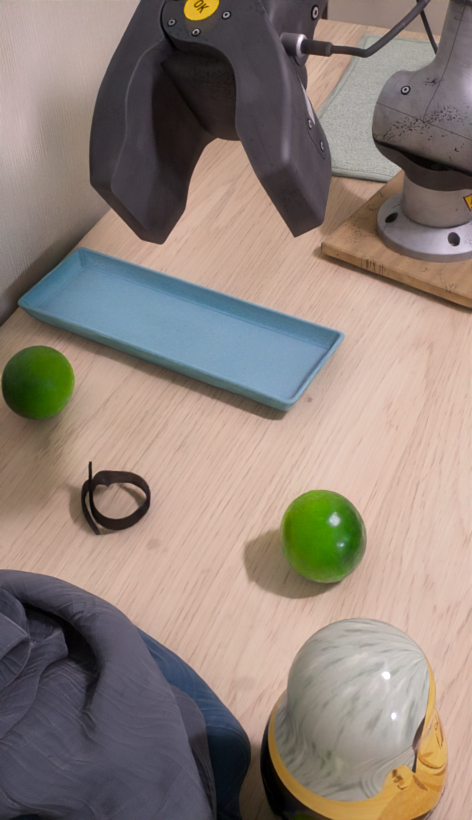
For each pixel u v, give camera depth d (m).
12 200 0.807
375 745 0.387
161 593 0.622
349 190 0.943
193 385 0.758
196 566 0.635
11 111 0.772
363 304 0.818
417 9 0.458
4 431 0.733
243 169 0.981
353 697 0.386
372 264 0.834
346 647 0.398
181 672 0.546
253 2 0.449
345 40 1.189
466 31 0.733
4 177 0.788
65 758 0.445
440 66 0.755
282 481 0.683
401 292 0.826
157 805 0.431
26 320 0.827
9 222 0.812
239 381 0.749
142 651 0.493
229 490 0.680
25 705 0.471
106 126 0.460
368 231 0.862
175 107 0.499
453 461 0.688
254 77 0.435
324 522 0.584
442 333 0.786
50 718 0.466
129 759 0.440
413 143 0.785
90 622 0.504
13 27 0.744
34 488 0.691
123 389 0.759
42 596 0.519
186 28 0.458
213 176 0.974
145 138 0.475
